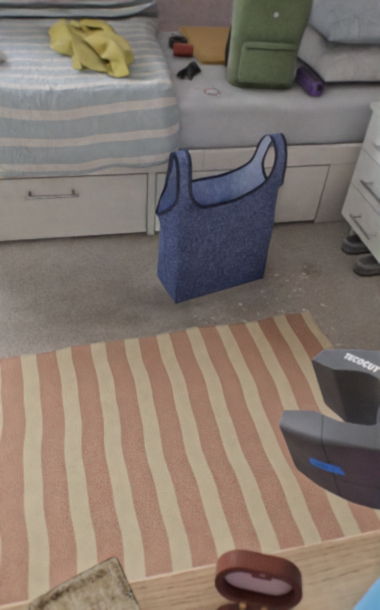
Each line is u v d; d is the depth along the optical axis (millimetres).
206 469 1414
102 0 2465
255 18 1854
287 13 1848
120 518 1299
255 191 1763
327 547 543
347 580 520
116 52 1842
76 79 1808
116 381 1611
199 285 1900
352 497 387
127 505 1325
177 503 1338
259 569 455
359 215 2114
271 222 1870
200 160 2020
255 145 2062
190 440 1476
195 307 1895
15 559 1209
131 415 1523
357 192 2114
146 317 1839
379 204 1971
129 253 2106
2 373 1600
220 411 1556
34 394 1555
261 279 2043
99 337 1752
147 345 1722
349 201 2180
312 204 2284
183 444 1465
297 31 1891
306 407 1591
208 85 2025
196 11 2587
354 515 1344
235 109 1946
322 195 2266
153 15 2476
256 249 1921
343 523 1325
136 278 1993
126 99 1778
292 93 2030
